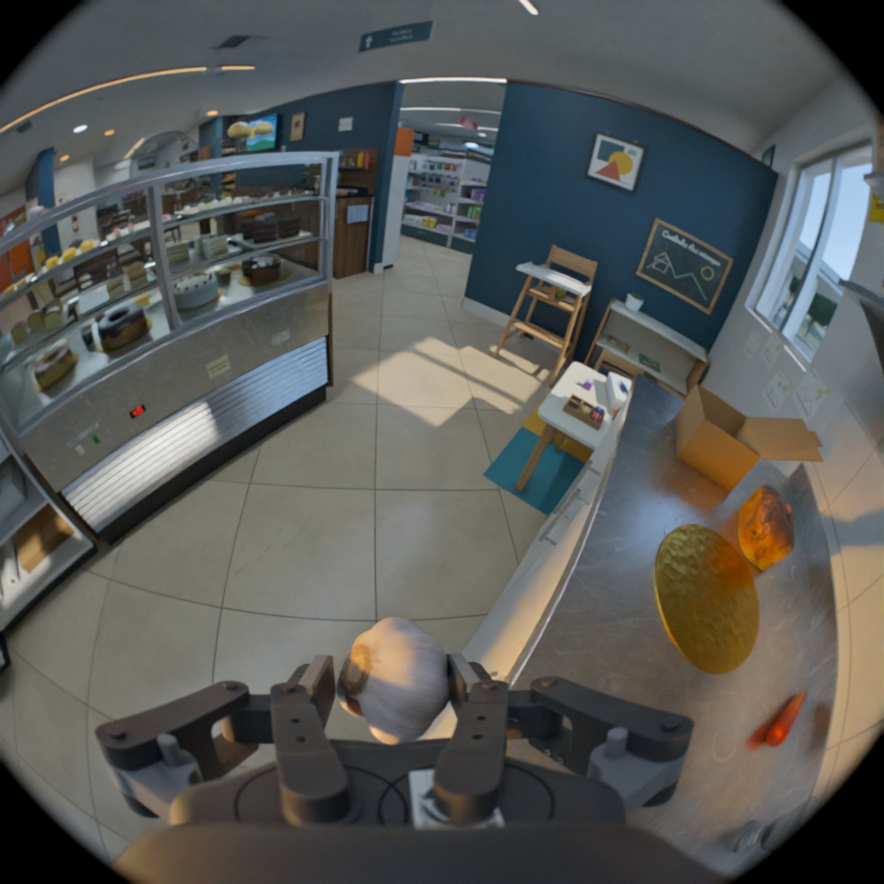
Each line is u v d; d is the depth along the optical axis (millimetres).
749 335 1276
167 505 1215
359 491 1490
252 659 870
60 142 1407
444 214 4888
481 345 2665
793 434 444
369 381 2096
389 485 1541
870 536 203
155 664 719
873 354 287
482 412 2034
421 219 5062
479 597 1199
